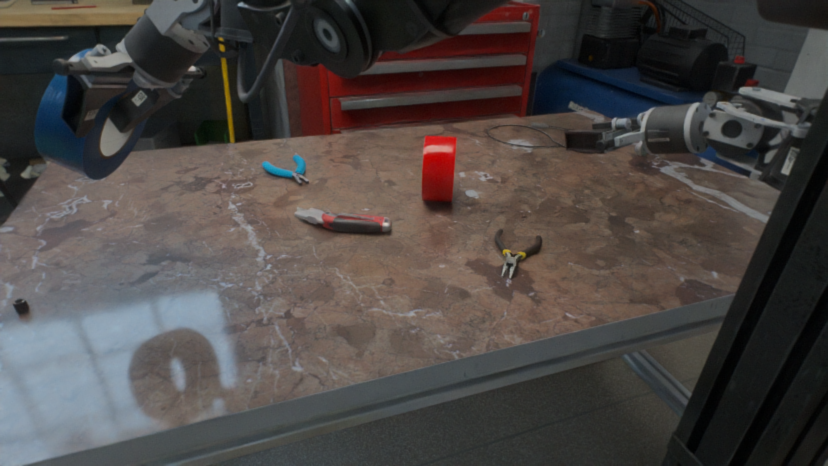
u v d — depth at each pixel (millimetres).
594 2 2443
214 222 772
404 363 516
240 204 827
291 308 591
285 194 863
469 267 674
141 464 477
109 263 669
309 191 875
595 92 2437
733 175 969
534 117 1287
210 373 500
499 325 571
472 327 567
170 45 446
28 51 1710
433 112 1524
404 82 1446
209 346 533
